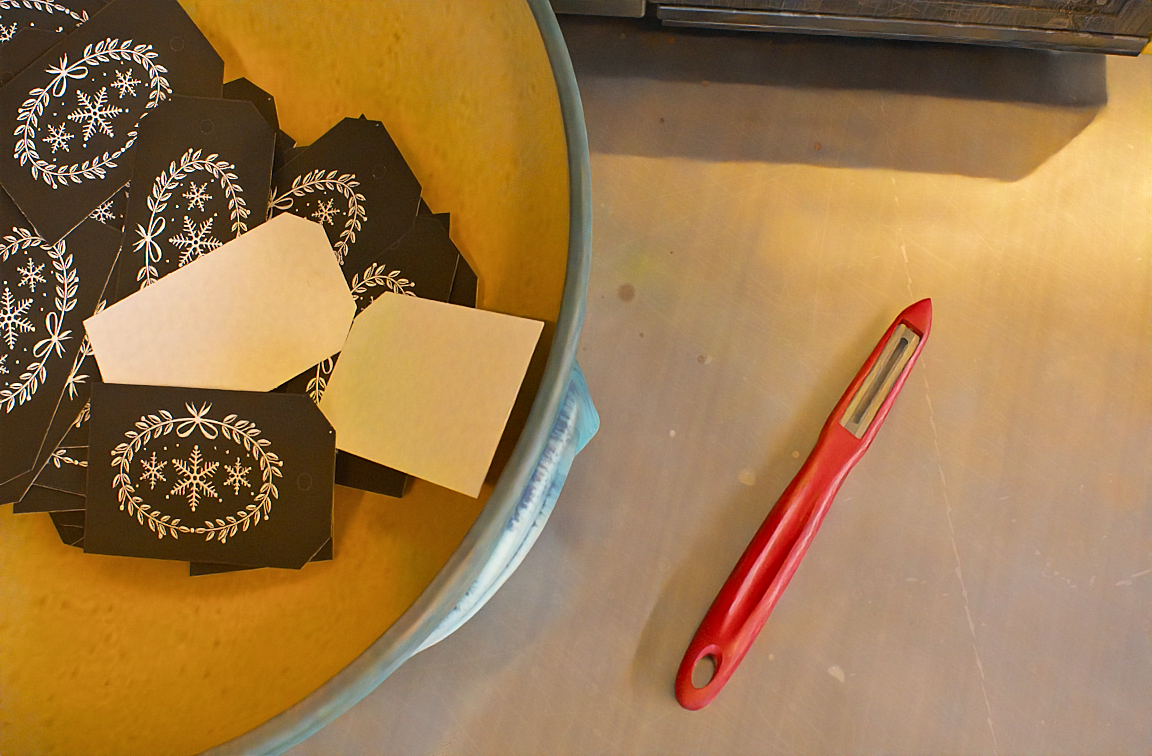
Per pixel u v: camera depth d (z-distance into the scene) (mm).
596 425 345
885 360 420
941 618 399
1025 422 419
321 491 363
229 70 429
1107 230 441
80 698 340
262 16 423
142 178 394
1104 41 434
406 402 351
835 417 411
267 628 356
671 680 394
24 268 380
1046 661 395
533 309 363
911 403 421
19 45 390
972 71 460
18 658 348
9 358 374
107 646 357
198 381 377
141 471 369
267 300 385
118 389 370
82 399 378
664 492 412
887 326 430
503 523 306
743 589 390
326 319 384
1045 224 441
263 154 400
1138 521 408
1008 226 441
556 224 358
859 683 393
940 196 445
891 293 434
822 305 432
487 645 397
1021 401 421
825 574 404
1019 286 434
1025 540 407
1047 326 430
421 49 406
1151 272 436
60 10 396
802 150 451
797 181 447
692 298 433
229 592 371
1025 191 445
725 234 441
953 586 402
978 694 392
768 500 411
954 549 406
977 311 431
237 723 321
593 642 397
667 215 443
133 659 354
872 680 393
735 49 464
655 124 454
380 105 417
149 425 369
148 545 368
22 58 390
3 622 356
